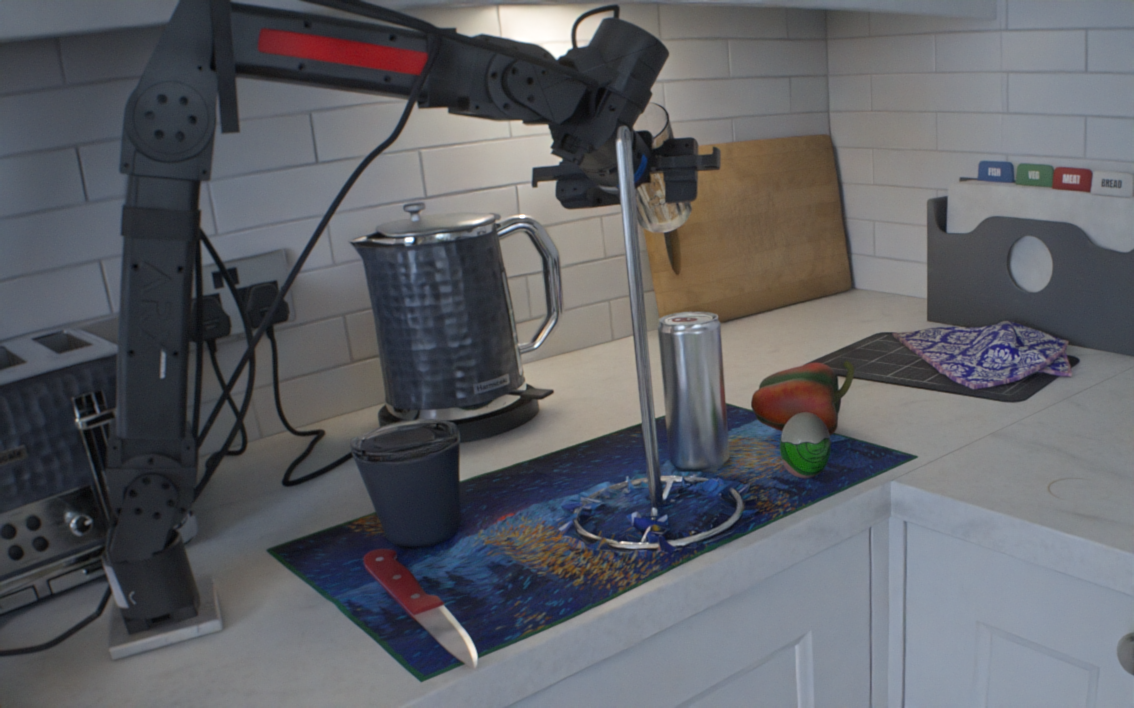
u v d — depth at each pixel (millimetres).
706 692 842
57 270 896
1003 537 841
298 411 1131
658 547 789
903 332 1390
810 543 851
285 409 1118
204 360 1034
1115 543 773
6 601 704
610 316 1427
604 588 738
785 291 1589
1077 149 1344
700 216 1450
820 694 953
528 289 1318
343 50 632
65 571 738
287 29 605
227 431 1073
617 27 741
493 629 686
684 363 893
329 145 1070
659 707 799
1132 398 1109
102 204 911
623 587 738
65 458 722
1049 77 1334
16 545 701
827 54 1592
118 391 621
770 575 824
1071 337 1324
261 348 1078
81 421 704
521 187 1267
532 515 868
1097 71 1282
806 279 1618
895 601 987
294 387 1120
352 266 1132
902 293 1652
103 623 705
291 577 772
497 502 898
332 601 727
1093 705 857
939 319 1462
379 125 1106
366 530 851
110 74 878
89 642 678
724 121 1477
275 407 1109
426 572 769
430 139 1158
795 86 1560
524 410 1097
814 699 948
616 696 761
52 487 718
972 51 1404
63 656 658
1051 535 804
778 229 1561
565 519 838
